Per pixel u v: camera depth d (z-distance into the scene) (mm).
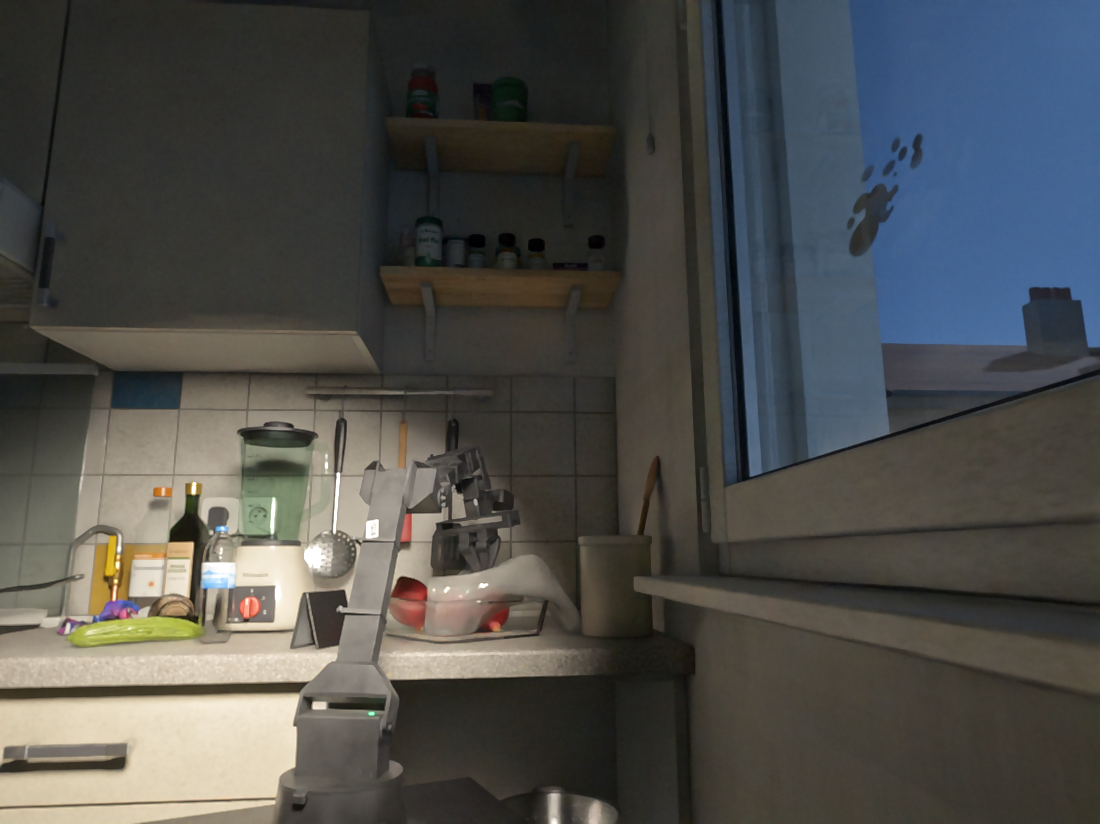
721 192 1032
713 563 1049
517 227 1826
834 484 646
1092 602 396
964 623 322
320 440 1681
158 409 1668
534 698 1605
